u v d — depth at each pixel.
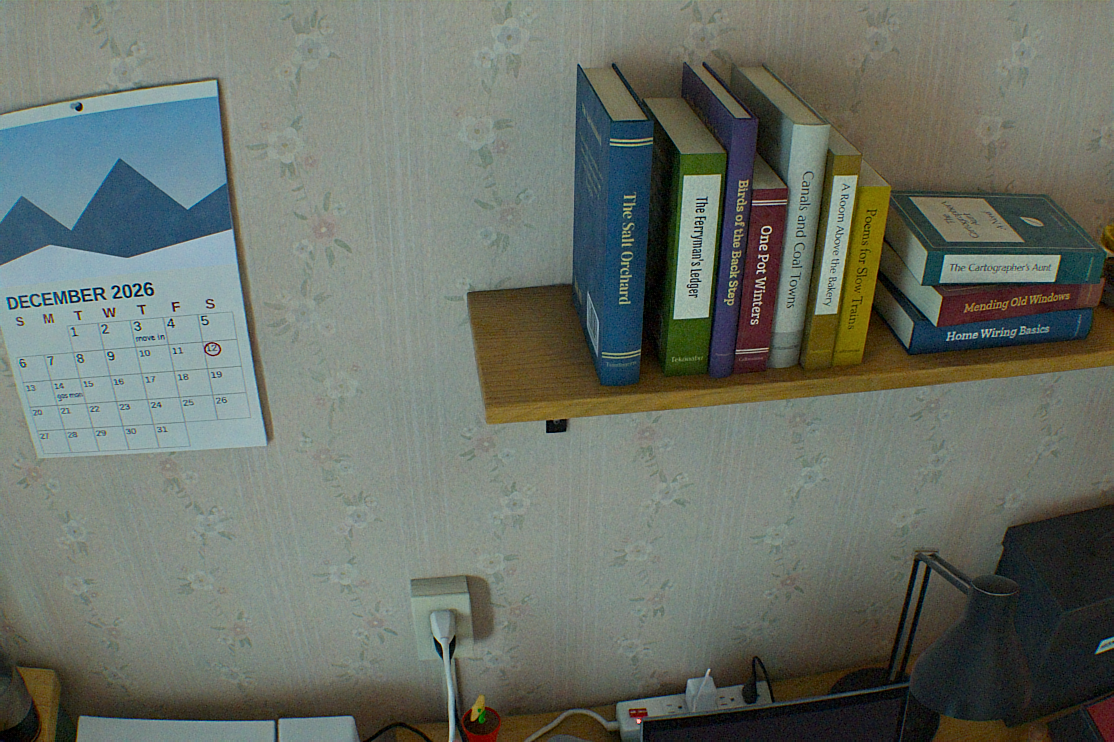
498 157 0.961
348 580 1.207
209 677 1.264
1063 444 1.304
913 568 1.239
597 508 1.209
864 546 1.328
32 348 0.960
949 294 0.906
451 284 1.023
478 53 0.904
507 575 1.243
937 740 1.297
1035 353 0.953
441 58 0.901
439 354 1.063
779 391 0.906
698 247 0.844
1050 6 0.961
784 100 0.862
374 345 1.044
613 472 1.184
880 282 0.999
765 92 0.878
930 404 1.217
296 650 1.258
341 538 1.170
